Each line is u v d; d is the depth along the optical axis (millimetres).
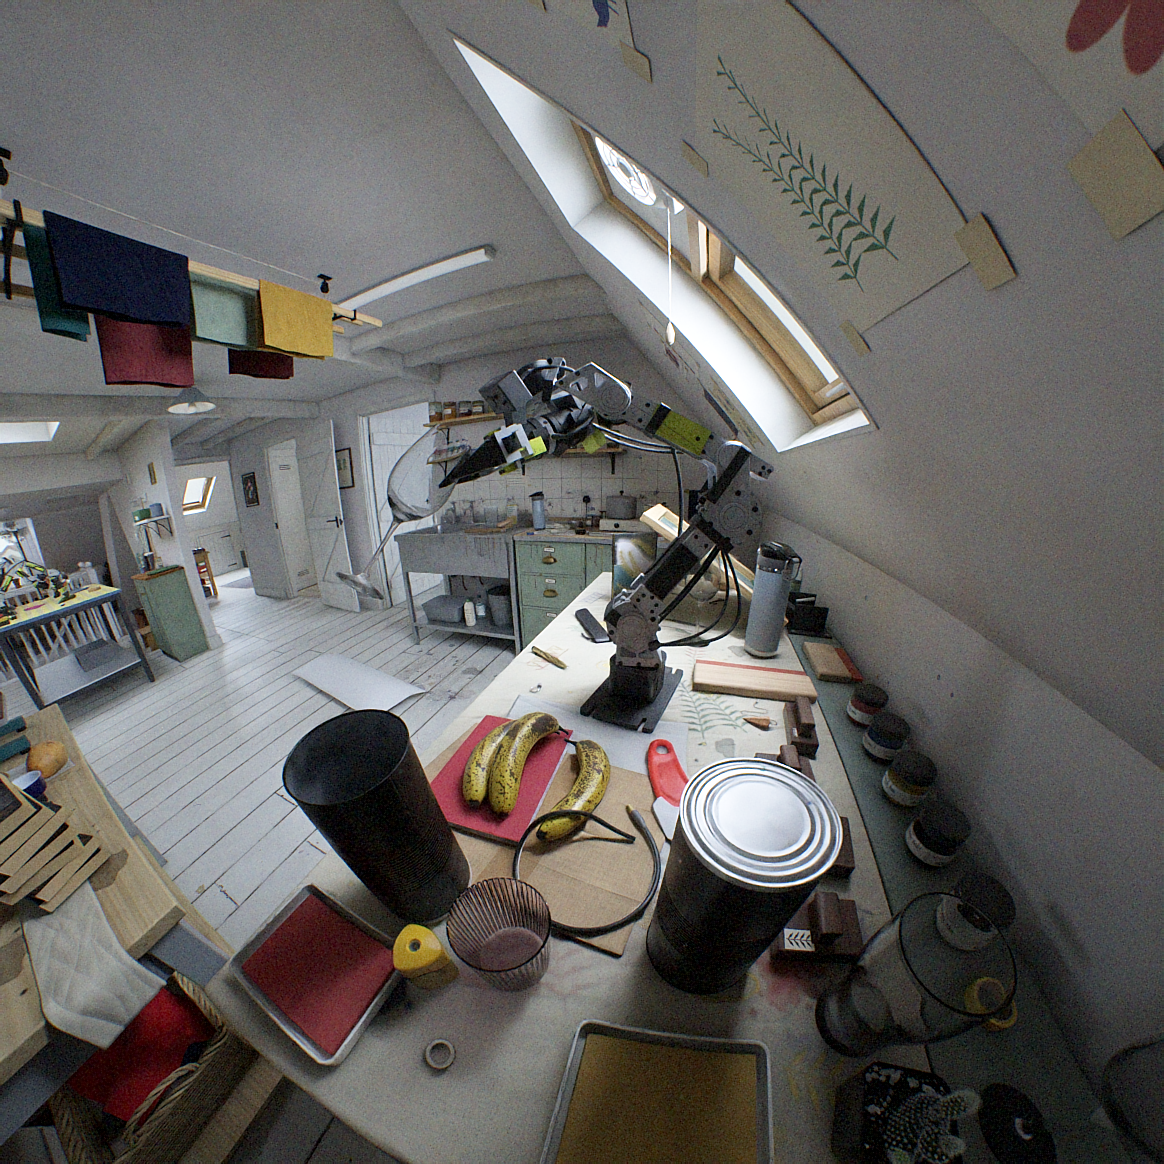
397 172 583
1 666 1874
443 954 223
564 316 1772
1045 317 97
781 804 202
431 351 2061
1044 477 161
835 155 123
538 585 2361
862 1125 100
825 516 923
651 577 557
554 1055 189
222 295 654
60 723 547
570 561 2238
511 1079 170
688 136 198
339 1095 139
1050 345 104
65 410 1039
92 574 2527
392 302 1361
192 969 299
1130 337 67
